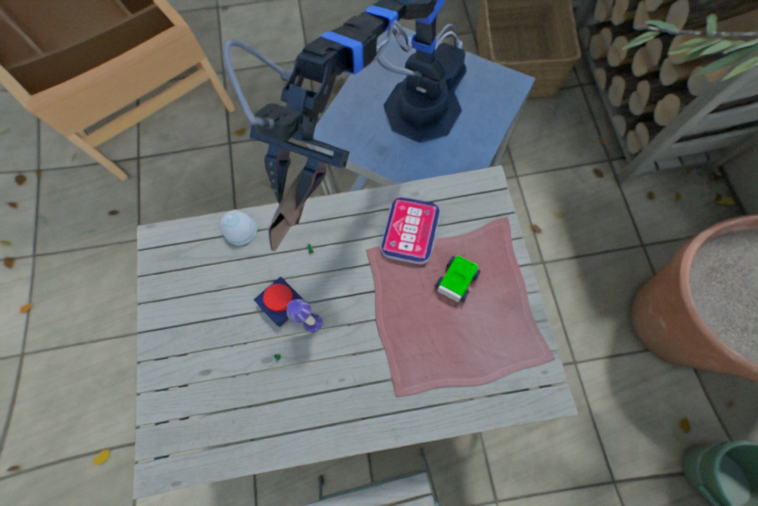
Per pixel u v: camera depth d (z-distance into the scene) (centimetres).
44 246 180.4
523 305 93.8
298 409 88.7
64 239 181.1
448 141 116.3
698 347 125.1
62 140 195.9
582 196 180.6
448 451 151.6
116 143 194.9
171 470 85.9
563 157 186.6
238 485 150.3
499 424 86.7
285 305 90.3
